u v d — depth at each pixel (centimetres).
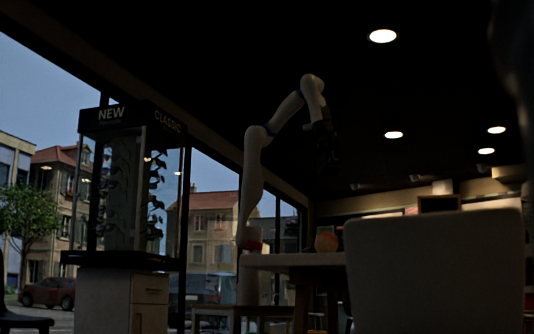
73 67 391.5
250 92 503.9
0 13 319.2
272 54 425.4
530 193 34.9
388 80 468.4
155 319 321.3
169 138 346.3
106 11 360.1
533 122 32.4
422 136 621.9
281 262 172.8
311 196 978.6
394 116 558.3
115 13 363.0
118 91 447.3
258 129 218.4
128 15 366.1
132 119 323.1
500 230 106.7
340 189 916.3
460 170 775.8
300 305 180.2
